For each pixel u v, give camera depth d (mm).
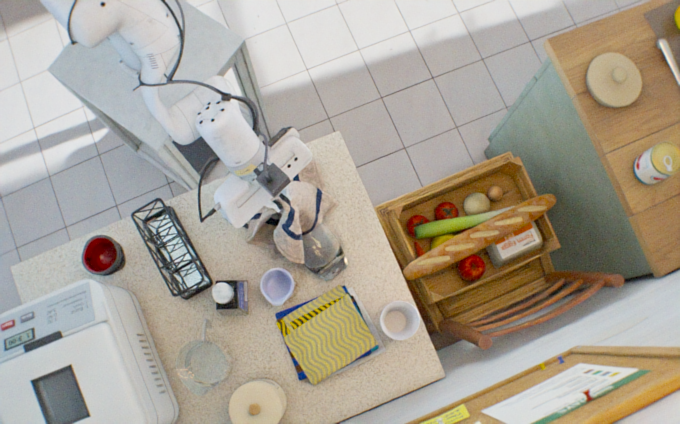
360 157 2460
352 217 1551
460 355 1849
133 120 1611
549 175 1944
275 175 1198
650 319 1046
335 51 2531
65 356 1203
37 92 2520
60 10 1028
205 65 1632
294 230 1373
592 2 2559
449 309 1918
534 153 1989
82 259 1432
